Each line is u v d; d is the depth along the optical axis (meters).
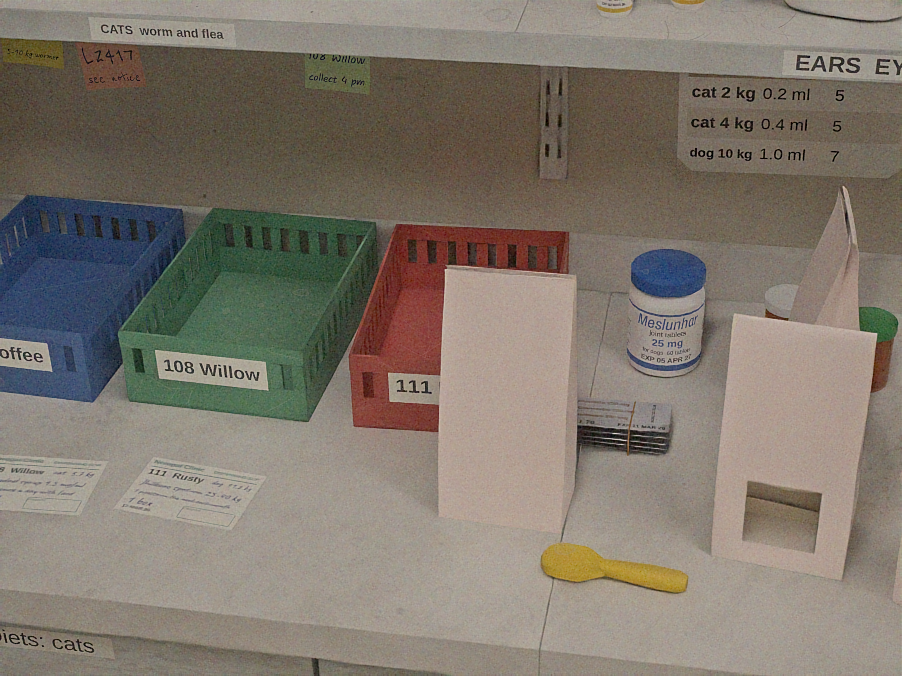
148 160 1.599
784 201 1.492
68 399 1.423
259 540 1.249
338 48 1.217
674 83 1.450
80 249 1.629
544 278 1.178
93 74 1.558
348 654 1.175
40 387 1.423
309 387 1.377
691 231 1.527
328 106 1.529
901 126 1.431
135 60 1.541
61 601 1.203
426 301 1.552
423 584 1.200
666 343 1.408
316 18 1.223
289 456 1.344
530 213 1.549
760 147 1.467
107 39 1.250
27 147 1.618
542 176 1.513
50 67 1.563
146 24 1.236
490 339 1.202
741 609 1.168
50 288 1.591
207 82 1.540
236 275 1.605
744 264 1.518
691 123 1.468
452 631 1.155
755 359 1.128
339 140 1.546
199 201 1.613
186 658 1.250
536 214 1.549
